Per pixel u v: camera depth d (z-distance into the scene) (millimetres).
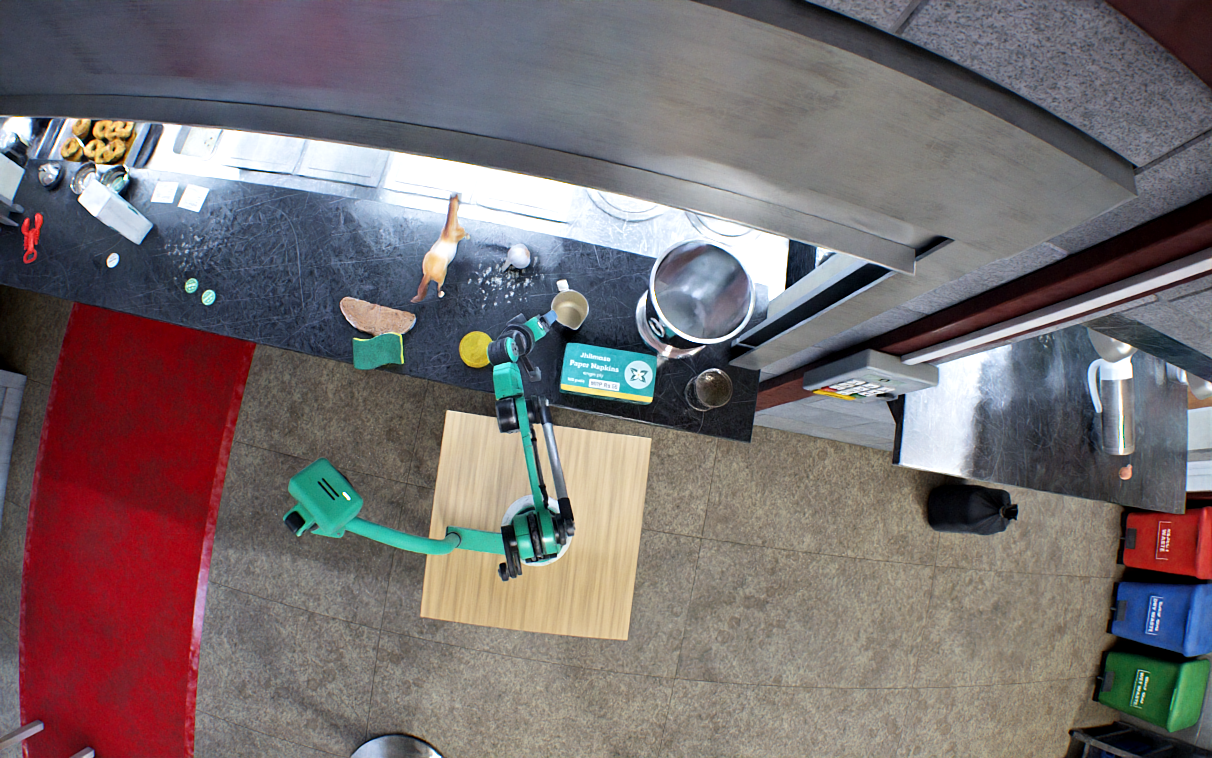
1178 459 1331
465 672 2069
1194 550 2027
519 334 937
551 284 1295
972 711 2307
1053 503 2546
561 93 468
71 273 1133
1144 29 217
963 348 839
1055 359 1295
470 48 422
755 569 2285
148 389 2052
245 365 2133
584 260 1315
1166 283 469
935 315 833
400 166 1441
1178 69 267
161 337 2094
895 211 540
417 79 471
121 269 1157
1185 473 1330
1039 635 2420
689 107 457
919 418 1205
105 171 1185
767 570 2291
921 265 639
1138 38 263
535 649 2121
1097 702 2412
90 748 1718
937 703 2291
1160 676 1997
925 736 2258
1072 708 2384
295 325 1202
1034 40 309
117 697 1804
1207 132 306
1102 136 369
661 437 2321
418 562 2116
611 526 1188
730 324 1169
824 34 351
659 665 2171
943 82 361
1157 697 1965
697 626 2217
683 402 1292
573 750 2068
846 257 996
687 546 2265
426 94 493
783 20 348
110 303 1141
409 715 2007
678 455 2319
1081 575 2511
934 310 832
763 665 2223
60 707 1732
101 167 1184
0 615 1748
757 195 604
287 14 388
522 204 1467
